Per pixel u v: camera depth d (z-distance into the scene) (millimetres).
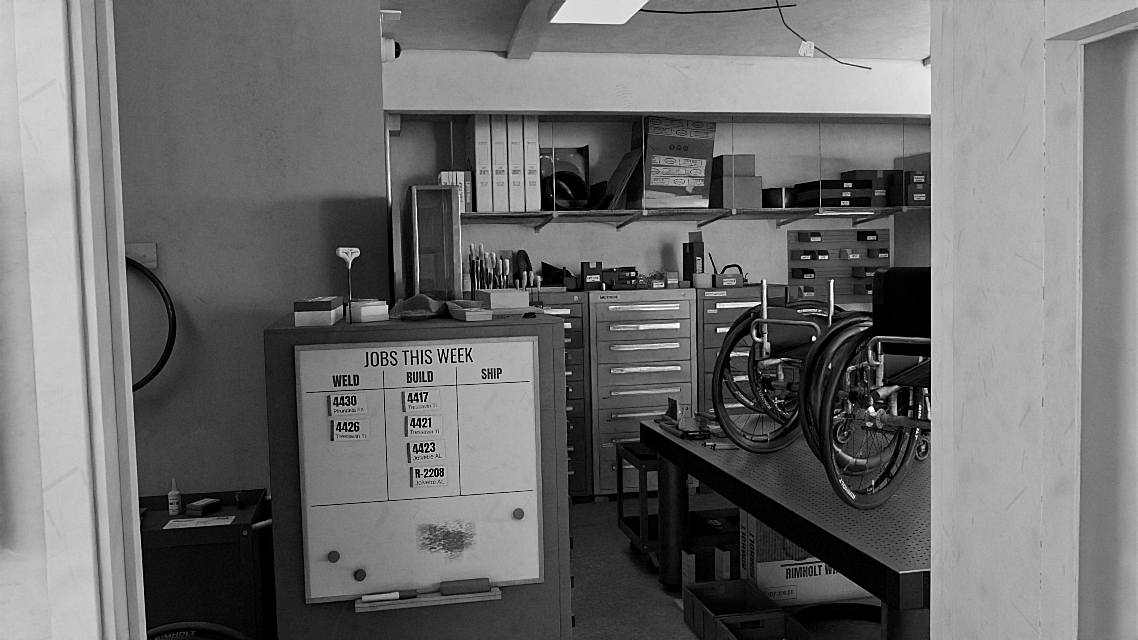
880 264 7640
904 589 2468
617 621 4384
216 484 3473
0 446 914
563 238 7115
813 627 4251
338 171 3496
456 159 6924
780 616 3989
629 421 6529
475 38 4820
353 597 2298
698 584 4369
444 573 2342
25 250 909
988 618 1050
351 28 3476
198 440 3451
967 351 1074
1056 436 953
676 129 6536
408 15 4470
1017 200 976
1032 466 967
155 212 3378
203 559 3478
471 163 6507
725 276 6647
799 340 3964
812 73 5384
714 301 6602
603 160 7142
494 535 2362
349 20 3473
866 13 4727
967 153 1060
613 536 5730
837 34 5015
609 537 5711
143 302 3387
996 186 1010
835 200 6810
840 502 3161
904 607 2471
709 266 7357
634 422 6537
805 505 3135
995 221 1014
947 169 1172
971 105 1049
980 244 1042
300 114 3457
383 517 2305
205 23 3375
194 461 3453
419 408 2304
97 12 954
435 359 2308
